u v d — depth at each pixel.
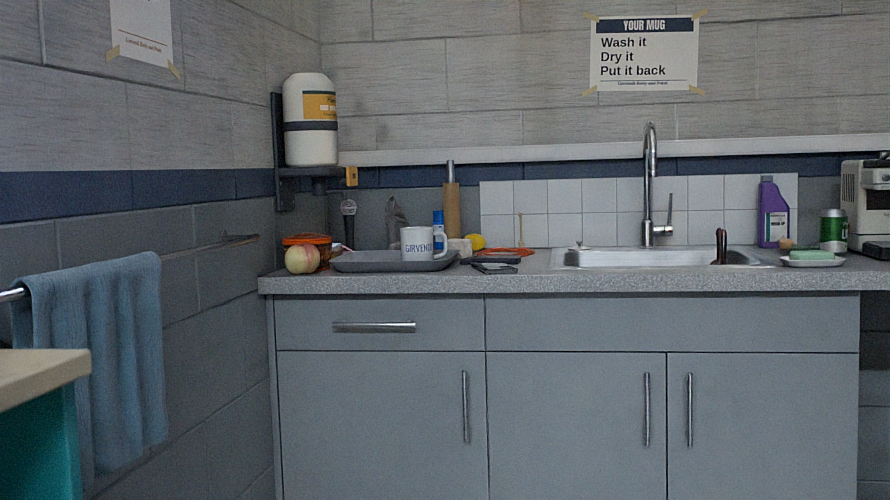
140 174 1.450
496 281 1.887
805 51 2.298
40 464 0.771
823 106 2.305
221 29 1.794
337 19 2.490
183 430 1.593
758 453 1.876
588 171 2.422
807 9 2.286
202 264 1.684
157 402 1.318
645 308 1.881
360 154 2.485
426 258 2.033
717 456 1.890
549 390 1.935
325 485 2.045
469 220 2.491
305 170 2.067
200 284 1.674
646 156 2.310
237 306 1.855
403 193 2.514
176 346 1.570
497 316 1.936
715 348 1.867
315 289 1.956
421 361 1.975
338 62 2.503
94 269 1.164
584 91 2.398
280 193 2.102
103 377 1.165
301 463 2.049
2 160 1.100
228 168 1.820
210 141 1.731
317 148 2.069
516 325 1.931
